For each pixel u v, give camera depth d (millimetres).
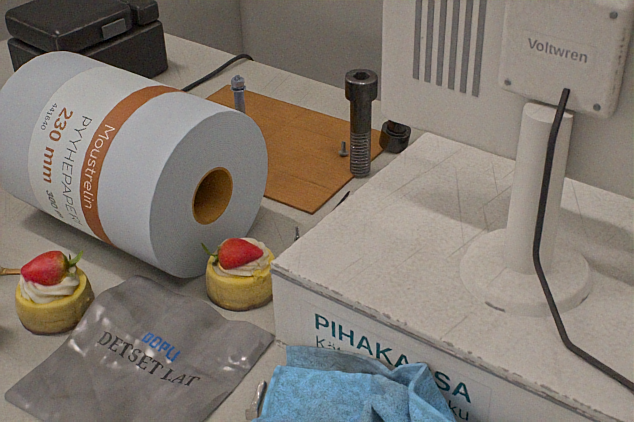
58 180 944
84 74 982
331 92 1330
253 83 1359
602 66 668
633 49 666
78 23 1240
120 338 885
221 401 833
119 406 826
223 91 1331
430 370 771
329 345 841
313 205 1086
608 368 703
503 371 718
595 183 743
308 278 812
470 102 778
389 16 784
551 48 685
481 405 754
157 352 875
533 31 687
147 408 827
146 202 877
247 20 2634
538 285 776
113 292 928
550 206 745
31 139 960
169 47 1468
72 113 942
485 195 914
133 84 964
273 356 883
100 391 842
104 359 877
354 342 815
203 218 968
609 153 721
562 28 672
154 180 872
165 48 1374
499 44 732
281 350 890
